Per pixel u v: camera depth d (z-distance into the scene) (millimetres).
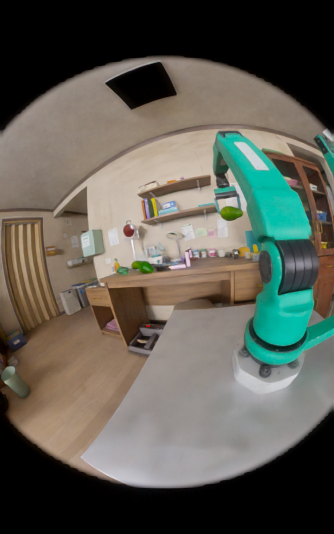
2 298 744
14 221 940
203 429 77
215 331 336
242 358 171
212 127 681
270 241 129
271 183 115
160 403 145
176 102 369
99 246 1381
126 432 76
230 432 55
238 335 288
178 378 202
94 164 1116
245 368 146
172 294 1254
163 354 285
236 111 343
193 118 589
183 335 352
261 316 146
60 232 2042
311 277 86
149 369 237
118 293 994
